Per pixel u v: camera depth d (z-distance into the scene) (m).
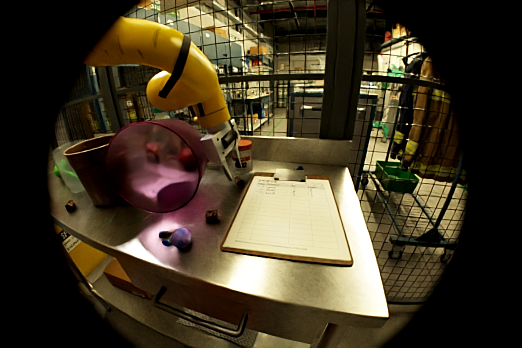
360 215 0.390
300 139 0.615
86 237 0.349
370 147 3.528
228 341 0.686
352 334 0.857
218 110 0.407
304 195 0.460
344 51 0.480
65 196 0.495
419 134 0.969
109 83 0.745
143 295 0.825
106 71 0.718
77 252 1.094
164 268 0.290
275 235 0.343
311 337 0.292
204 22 2.921
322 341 0.339
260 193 0.476
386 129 3.954
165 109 0.343
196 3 0.548
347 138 0.596
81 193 0.511
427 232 1.098
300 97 1.305
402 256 1.273
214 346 0.667
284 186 0.504
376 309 0.215
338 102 0.547
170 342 0.848
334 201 0.433
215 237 0.350
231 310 0.317
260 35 5.282
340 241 0.322
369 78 0.500
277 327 0.303
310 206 0.419
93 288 0.853
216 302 0.317
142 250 0.321
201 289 0.284
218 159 0.421
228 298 0.273
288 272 0.279
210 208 0.433
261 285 0.261
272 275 0.275
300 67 8.472
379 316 0.206
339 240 0.325
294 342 0.675
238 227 0.366
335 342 0.311
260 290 0.254
